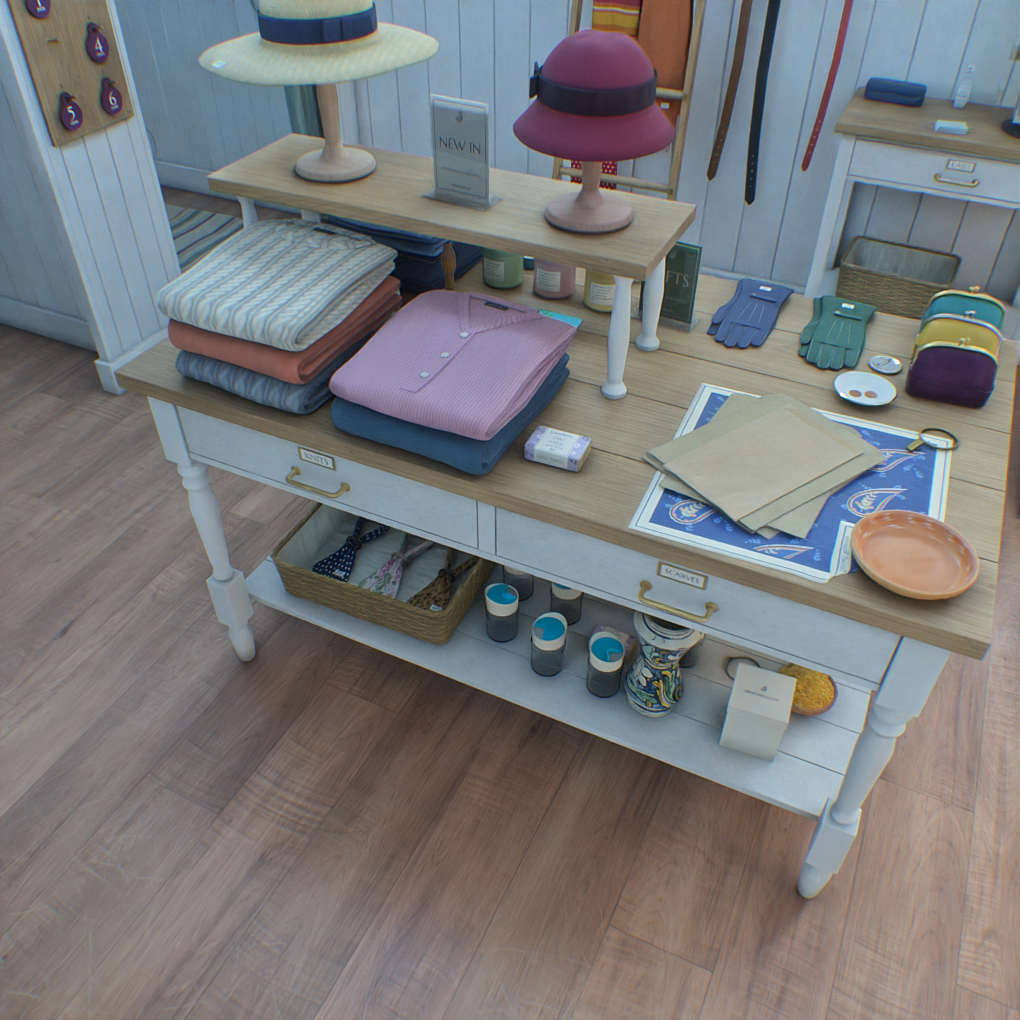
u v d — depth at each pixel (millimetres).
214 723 1917
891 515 1212
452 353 1366
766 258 3216
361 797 1784
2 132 2646
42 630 2114
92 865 1672
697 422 1416
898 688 1212
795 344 1600
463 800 1780
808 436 1366
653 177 3220
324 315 1370
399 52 1381
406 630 1841
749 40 2816
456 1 3149
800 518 1232
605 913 1608
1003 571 2274
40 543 2342
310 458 1480
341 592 1838
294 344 1329
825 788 1588
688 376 1518
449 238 1393
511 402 1299
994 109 2586
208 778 1815
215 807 1765
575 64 1201
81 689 1983
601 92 1194
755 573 1166
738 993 1504
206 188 4114
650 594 1322
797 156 2962
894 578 1143
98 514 2431
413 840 1715
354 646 2081
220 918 1598
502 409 1272
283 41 1349
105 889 1637
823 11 2680
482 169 1410
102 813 1753
